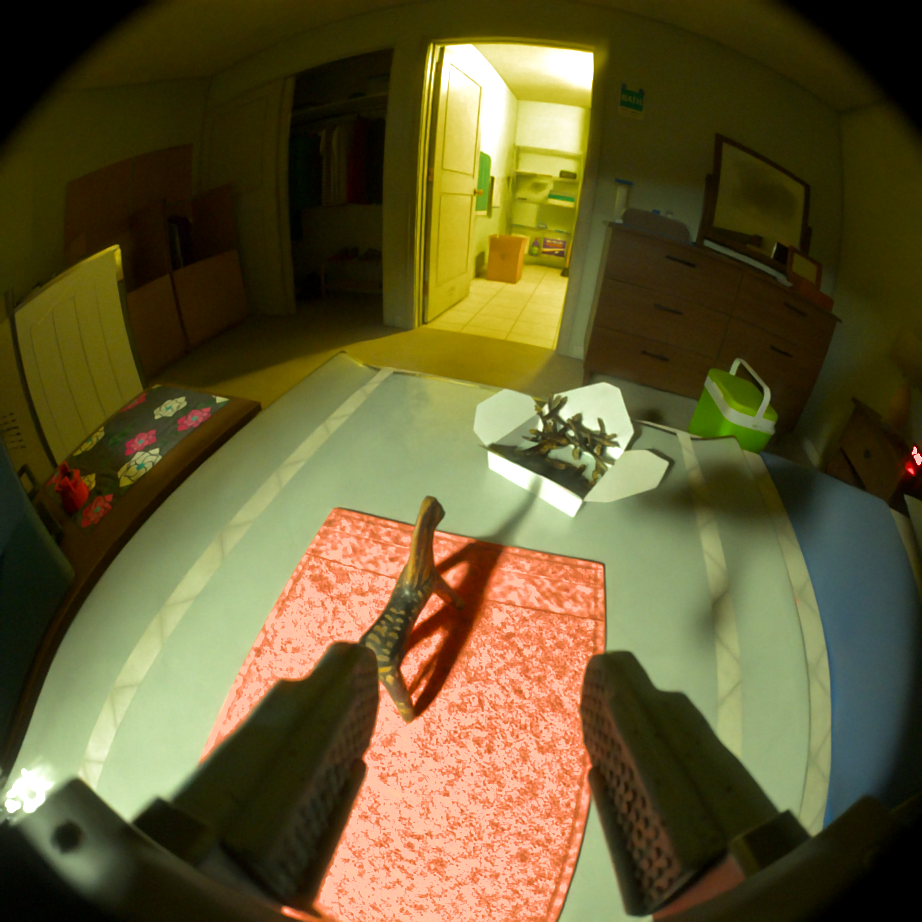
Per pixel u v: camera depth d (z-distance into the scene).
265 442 0.542
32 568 0.249
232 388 1.716
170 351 1.893
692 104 0.988
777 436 1.655
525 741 0.260
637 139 1.288
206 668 0.278
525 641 0.333
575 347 2.161
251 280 2.439
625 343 1.627
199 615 0.318
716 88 0.810
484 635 0.336
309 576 0.368
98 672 0.227
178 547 0.378
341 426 0.584
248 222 2.120
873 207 0.551
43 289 0.417
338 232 2.771
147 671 0.254
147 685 0.243
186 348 2.018
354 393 0.665
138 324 1.580
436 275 2.368
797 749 0.207
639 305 1.496
